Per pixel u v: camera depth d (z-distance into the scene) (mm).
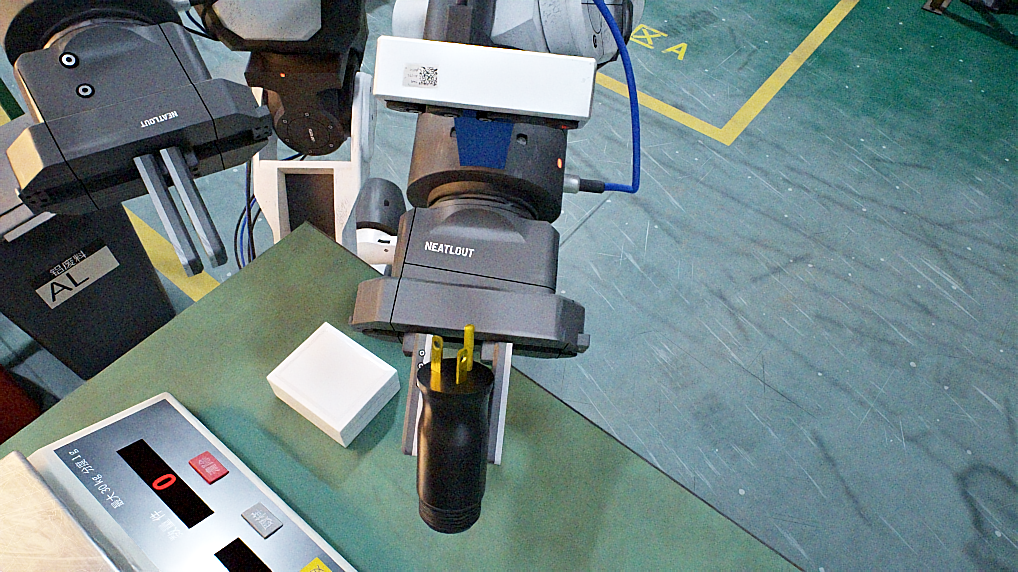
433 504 314
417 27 389
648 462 619
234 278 737
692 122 2260
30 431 621
